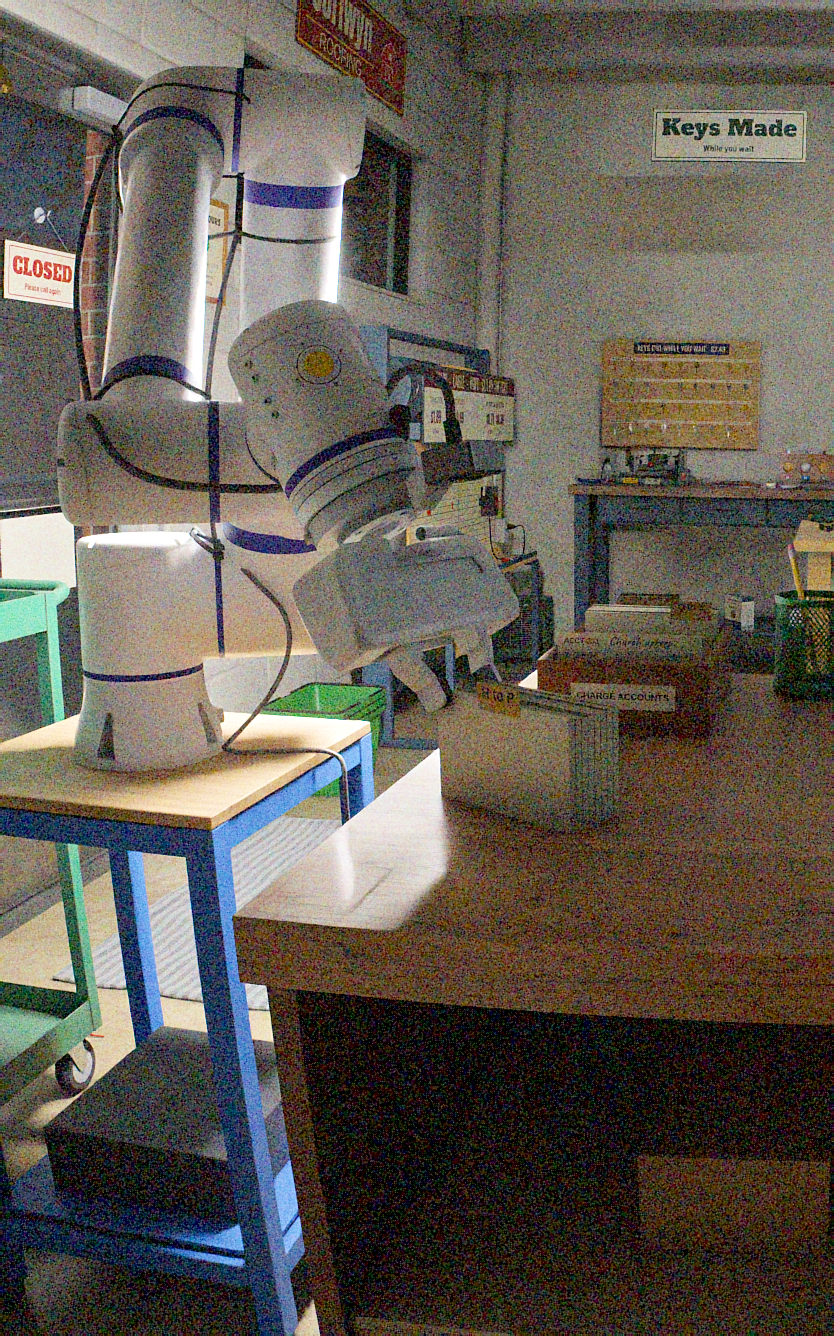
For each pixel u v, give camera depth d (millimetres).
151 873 2862
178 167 1069
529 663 5925
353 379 806
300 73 1229
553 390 6126
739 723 1054
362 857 679
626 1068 1000
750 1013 583
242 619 1407
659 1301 697
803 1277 729
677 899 645
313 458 782
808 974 580
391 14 4547
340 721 1646
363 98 1245
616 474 6180
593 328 6087
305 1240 636
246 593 1406
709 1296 705
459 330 5811
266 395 789
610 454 6110
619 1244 755
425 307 5291
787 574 6244
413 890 635
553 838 734
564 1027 1068
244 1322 1339
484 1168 833
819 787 867
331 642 729
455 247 5662
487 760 779
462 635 856
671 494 5592
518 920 604
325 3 3898
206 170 1116
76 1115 1378
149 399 862
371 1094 720
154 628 1356
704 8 4733
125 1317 1312
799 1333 673
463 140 5656
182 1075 1518
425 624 791
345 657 730
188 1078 1512
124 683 1343
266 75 1201
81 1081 1819
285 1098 623
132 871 1664
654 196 6003
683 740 989
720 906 637
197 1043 1612
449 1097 884
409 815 762
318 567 740
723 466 6175
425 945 579
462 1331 654
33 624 1701
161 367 890
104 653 1337
